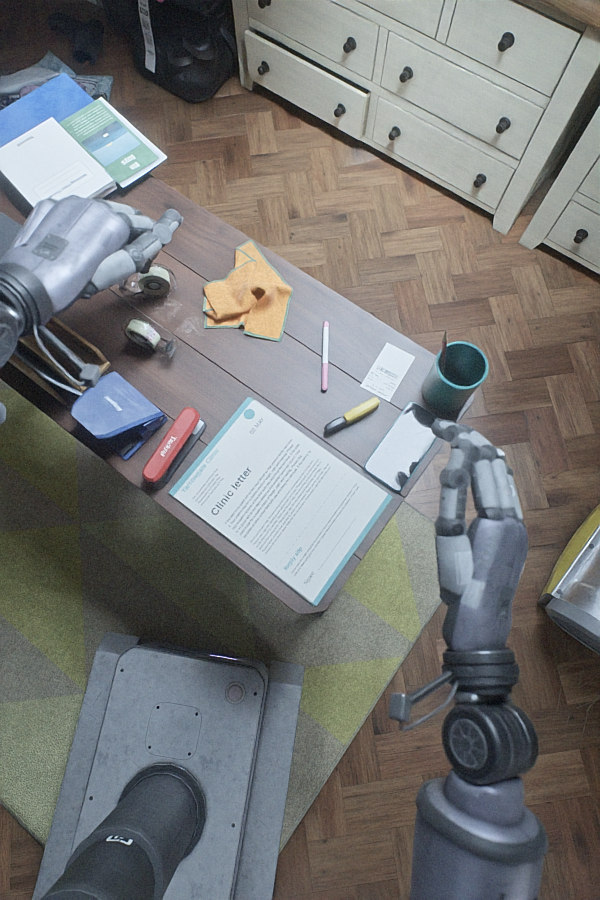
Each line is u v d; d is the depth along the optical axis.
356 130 1.993
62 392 0.883
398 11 1.575
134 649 1.273
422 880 0.572
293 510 0.824
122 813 0.949
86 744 1.306
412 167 2.008
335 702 1.488
